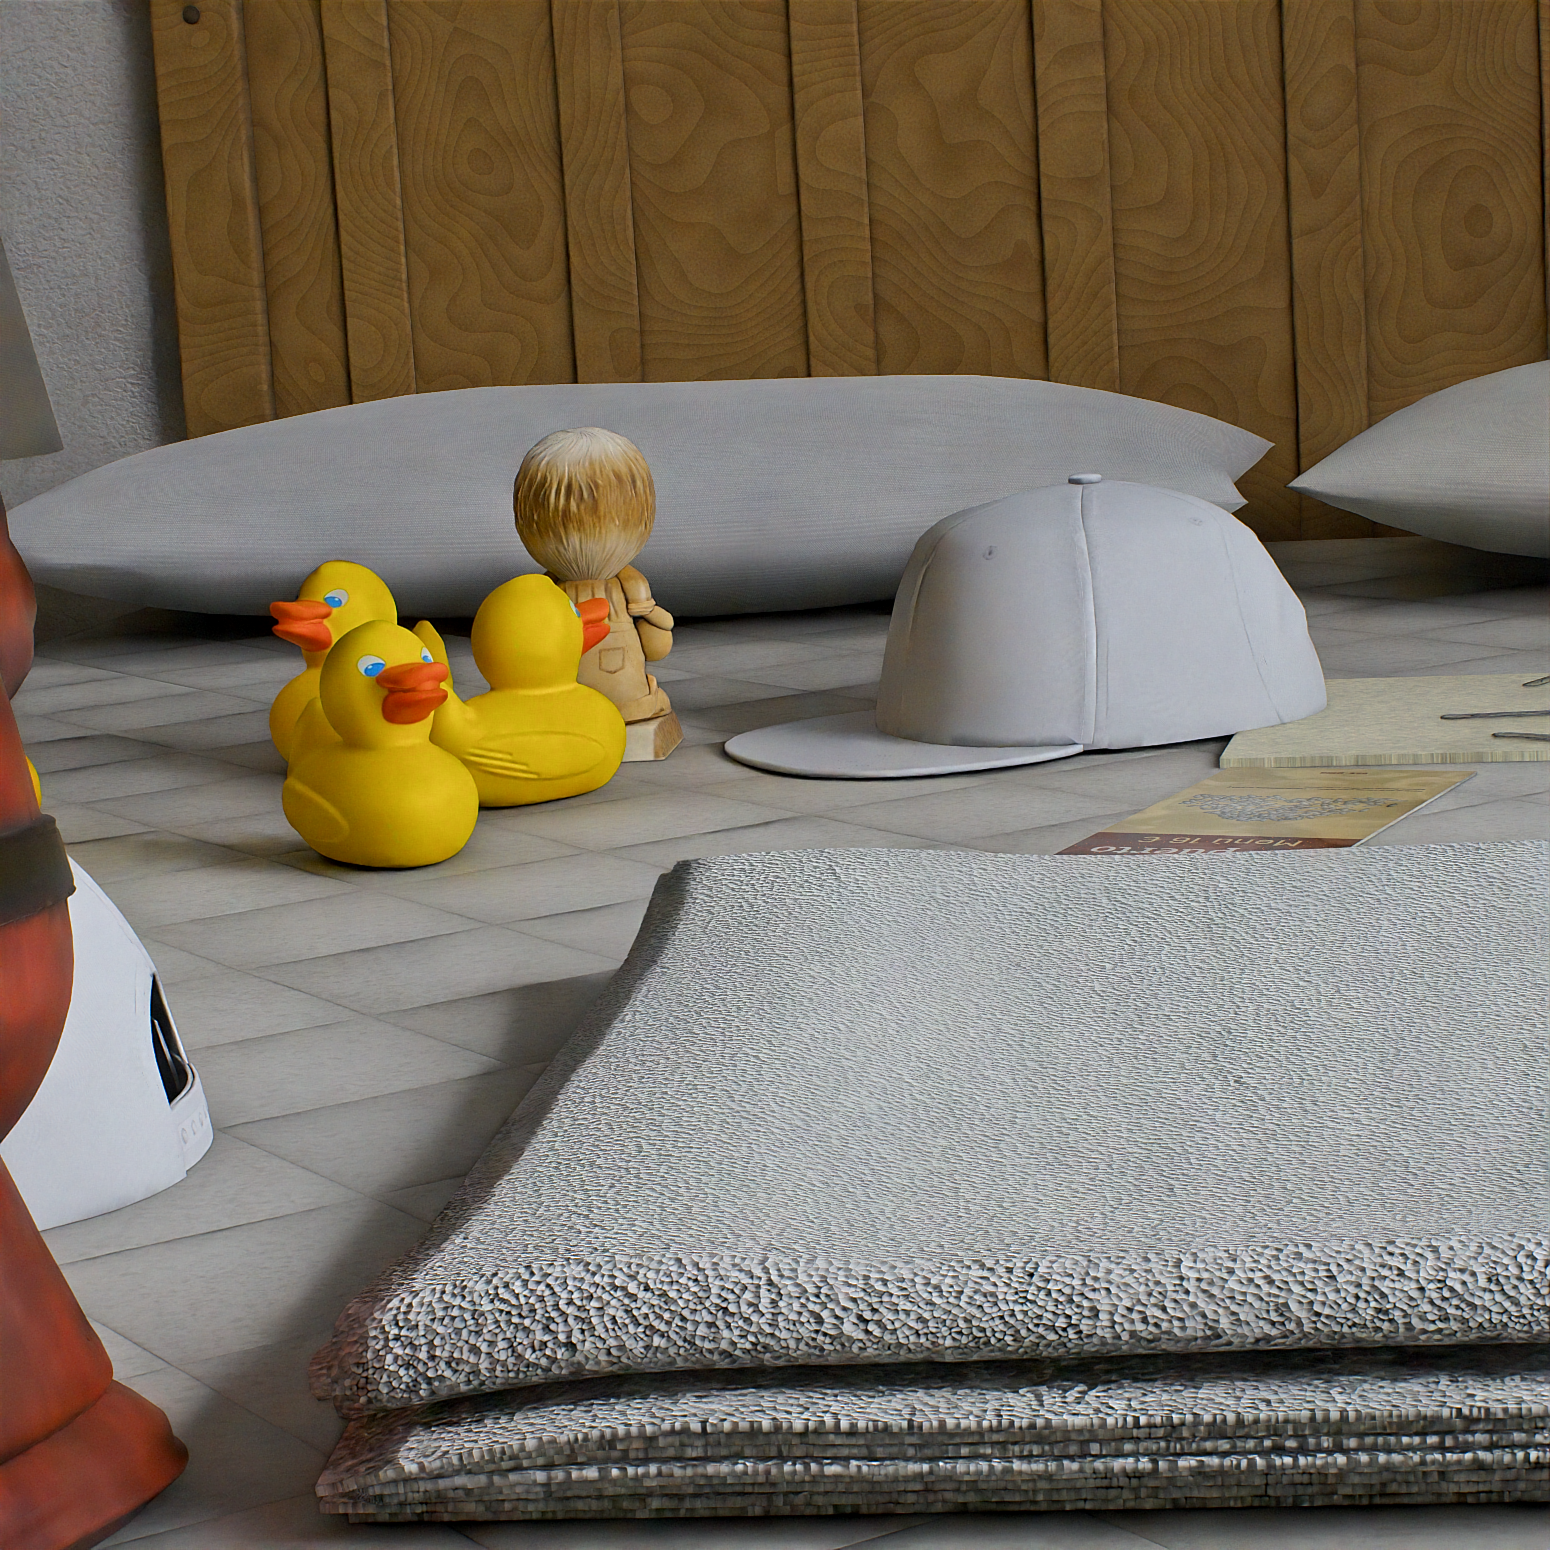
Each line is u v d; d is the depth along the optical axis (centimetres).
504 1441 68.5
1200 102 232.5
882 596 202.4
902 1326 68.4
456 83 242.4
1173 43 232.3
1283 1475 67.7
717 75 238.7
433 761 136.7
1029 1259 69.7
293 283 247.1
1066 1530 68.2
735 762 157.5
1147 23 232.4
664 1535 69.2
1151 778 147.3
